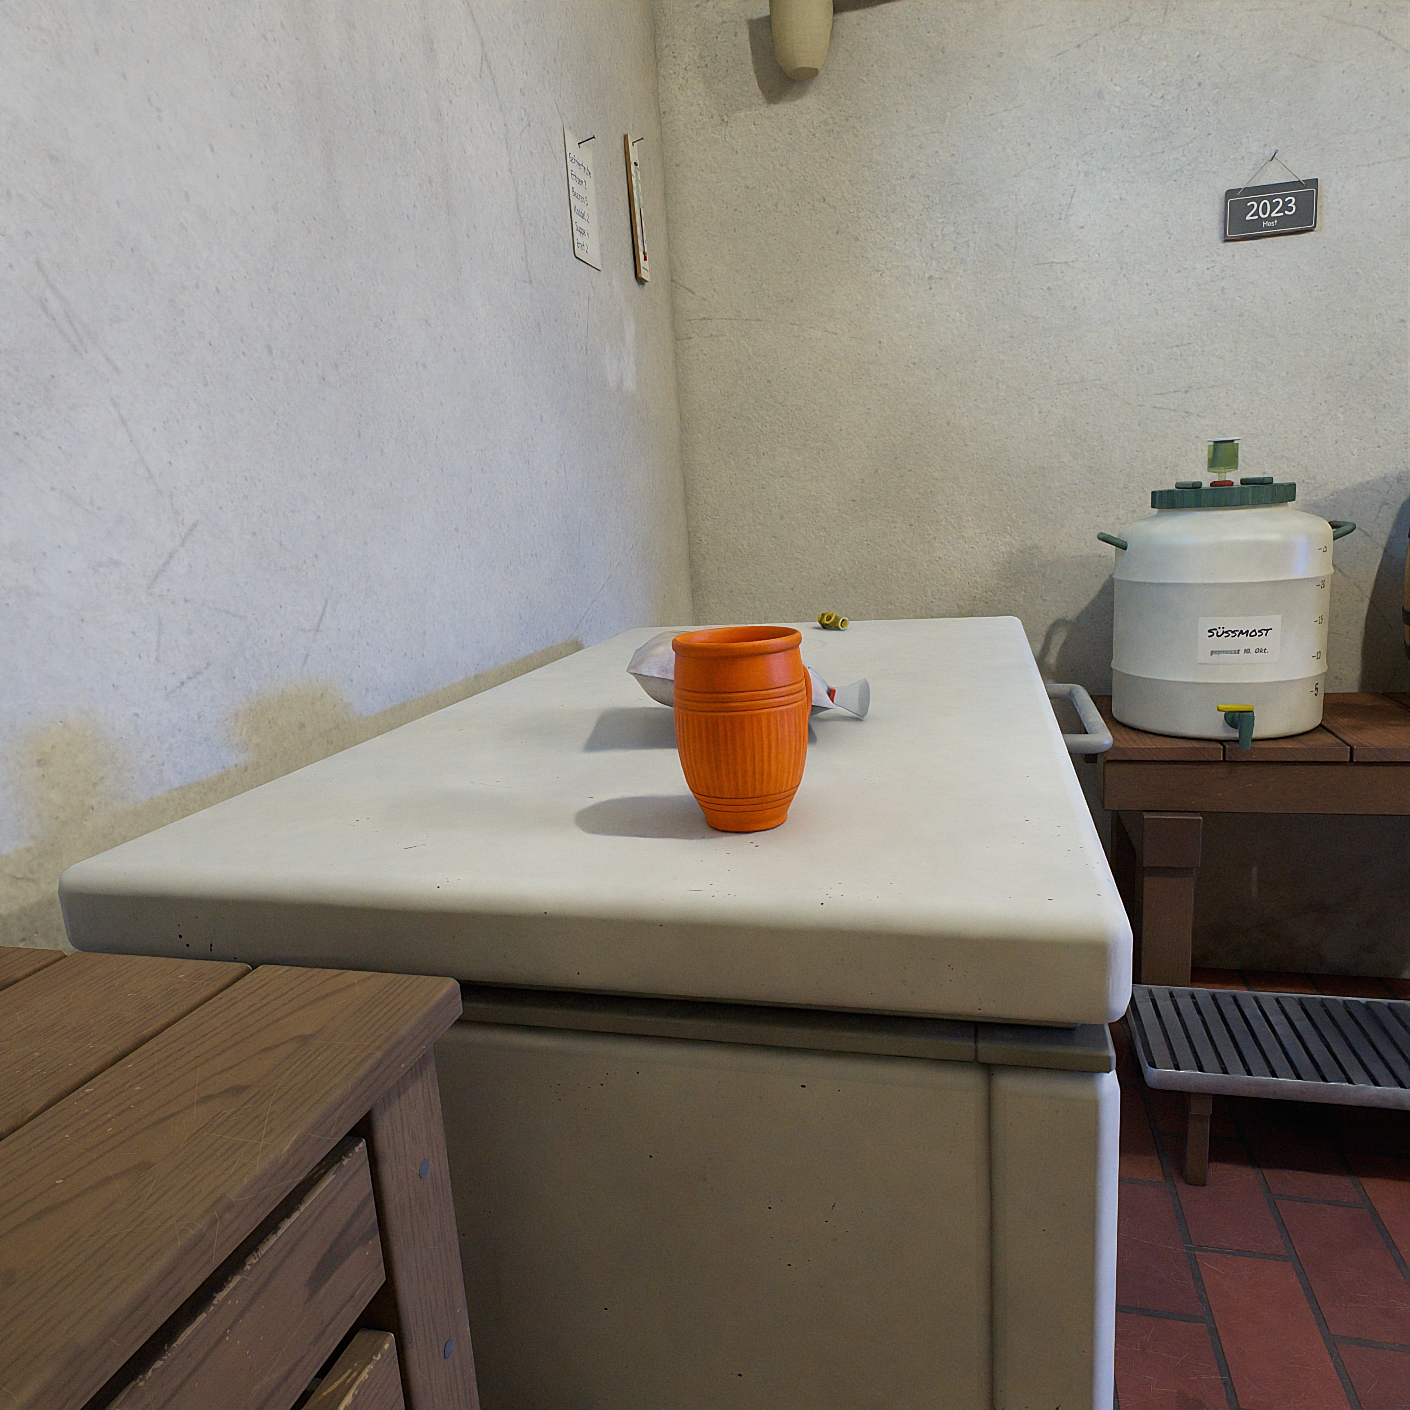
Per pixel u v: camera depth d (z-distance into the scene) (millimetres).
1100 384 1937
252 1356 305
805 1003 476
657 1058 497
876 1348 498
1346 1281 1285
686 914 476
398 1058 353
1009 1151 458
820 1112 478
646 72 1954
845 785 640
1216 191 1822
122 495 740
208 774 820
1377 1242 1346
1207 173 1819
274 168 905
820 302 2035
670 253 2091
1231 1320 1237
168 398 783
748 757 537
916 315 1995
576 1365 550
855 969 458
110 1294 241
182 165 799
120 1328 238
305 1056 344
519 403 1391
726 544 2191
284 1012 376
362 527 1031
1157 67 1805
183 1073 338
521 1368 560
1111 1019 437
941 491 2053
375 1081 340
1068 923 432
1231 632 1568
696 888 485
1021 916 439
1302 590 1555
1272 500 1580
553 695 1020
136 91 756
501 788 684
